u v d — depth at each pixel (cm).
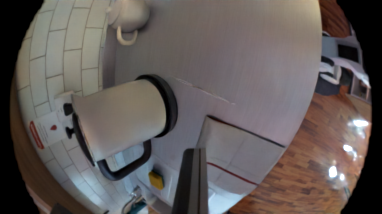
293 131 16.5
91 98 15.3
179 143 31.5
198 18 19.4
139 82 24.3
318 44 9.0
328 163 55.3
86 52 24.8
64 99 20.2
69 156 26.5
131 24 21.4
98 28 24.2
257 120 20.0
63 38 14.0
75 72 23.8
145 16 22.6
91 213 32.6
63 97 19.7
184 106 27.2
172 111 26.5
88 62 27.2
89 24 20.2
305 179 77.6
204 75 22.8
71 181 25.9
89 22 19.7
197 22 19.8
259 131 20.3
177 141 31.6
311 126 70.2
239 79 19.8
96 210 39.6
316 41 9.0
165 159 37.1
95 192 40.7
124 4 16.2
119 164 57.1
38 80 10.1
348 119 33.3
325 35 15.6
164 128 28.4
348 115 33.1
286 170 92.6
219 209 33.1
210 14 18.0
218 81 21.8
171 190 44.1
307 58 11.6
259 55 16.6
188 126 28.3
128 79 35.3
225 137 23.2
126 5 16.5
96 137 13.5
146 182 55.3
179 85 26.3
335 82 30.5
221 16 17.2
